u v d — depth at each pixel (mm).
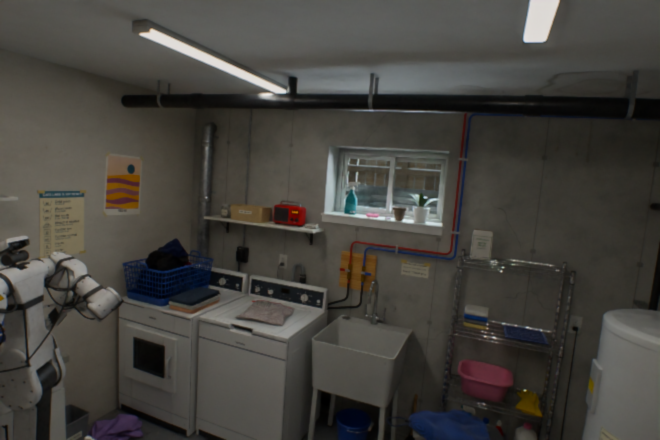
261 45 1815
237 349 2650
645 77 1789
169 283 2930
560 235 2563
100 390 2957
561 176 2537
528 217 2628
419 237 2911
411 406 3021
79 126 2592
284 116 3254
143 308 2882
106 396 3012
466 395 2860
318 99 2281
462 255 2691
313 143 3174
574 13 1225
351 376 2555
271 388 2570
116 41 1886
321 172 3165
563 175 2532
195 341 2792
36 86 2311
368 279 3062
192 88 2934
